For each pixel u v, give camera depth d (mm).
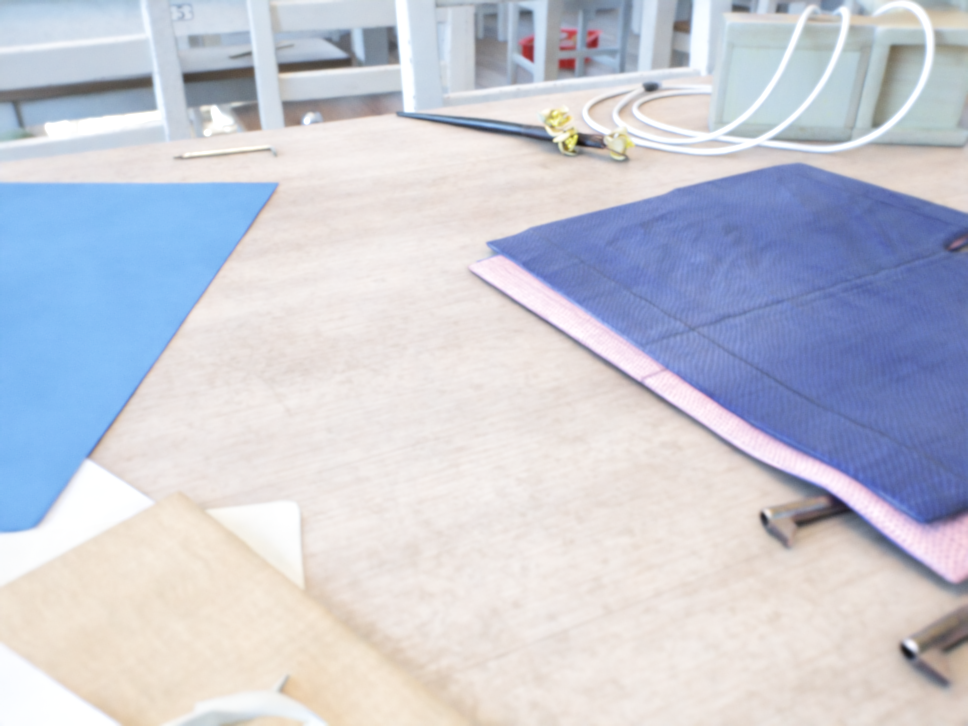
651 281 359
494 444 272
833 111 547
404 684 189
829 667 197
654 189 479
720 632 206
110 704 184
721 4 891
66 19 1469
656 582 220
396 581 221
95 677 191
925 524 222
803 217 421
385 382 305
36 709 182
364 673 192
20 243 416
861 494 235
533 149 546
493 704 189
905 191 474
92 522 240
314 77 1446
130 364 315
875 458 245
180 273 384
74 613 206
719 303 341
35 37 1463
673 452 268
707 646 202
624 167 513
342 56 2267
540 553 229
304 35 4935
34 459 264
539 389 300
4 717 181
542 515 243
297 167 517
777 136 560
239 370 312
